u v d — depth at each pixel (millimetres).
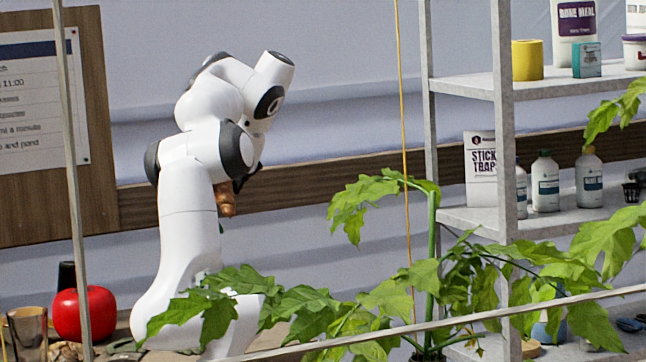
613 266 1469
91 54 3618
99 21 3612
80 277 326
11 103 3547
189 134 2848
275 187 3923
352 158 4014
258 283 1229
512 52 3809
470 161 4030
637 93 1331
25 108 3565
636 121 4432
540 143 4285
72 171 320
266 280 1239
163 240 2749
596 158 3957
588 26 4084
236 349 2745
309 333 1269
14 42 3524
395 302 1090
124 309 3716
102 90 3647
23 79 3550
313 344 356
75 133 3633
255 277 1232
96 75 3633
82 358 3255
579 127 4364
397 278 1163
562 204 4044
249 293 1206
